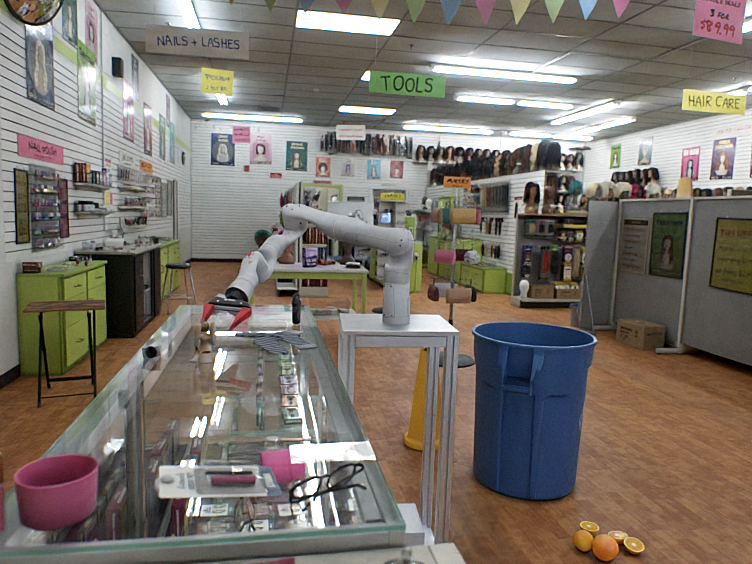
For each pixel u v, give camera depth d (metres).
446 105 11.382
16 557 0.655
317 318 5.698
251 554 0.709
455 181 5.120
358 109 12.151
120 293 5.738
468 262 5.021
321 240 8.993
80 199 5.804
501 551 2.282
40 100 4.712
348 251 6.083
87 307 3.846
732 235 5.200
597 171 15.483
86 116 5.932
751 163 10.477
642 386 4.662
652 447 3.390
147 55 8.302
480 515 2.558
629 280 6.711
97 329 5.304
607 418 3.876
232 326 1.589
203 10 6.369
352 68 8.738
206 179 14.256
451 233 12.704
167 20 6.732
